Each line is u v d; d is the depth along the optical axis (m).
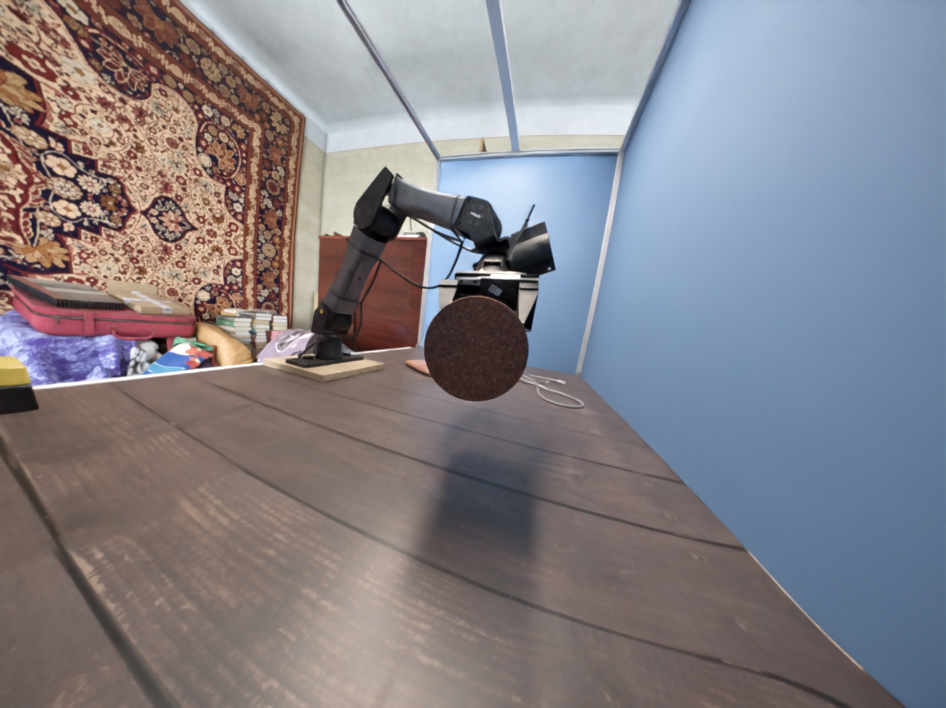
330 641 0.097
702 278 0.310
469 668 0.095
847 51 0.146
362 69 1.784
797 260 0.175
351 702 0.078
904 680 0.087
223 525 0.143
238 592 0.108
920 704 0.084
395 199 0.419
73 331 0.908
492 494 0.221
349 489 0.200
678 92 0.435
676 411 0.321
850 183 0.137
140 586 0.096
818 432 0.140
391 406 0.404
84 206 1.093
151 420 0.238
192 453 0.204
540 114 1.951
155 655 0.076
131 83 1.142
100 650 0.074
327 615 0.108
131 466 0.169
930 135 0.106
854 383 0.124
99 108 1.066
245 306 2.098
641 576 0.149
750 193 0.235
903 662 0.087
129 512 0.132
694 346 0.307
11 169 0.898
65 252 1.064
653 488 0.257
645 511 0.217
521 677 0.094
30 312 0.816
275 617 0.102
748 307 0.225
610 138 1.844
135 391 0.294
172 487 0.161
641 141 0.661
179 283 1.604
